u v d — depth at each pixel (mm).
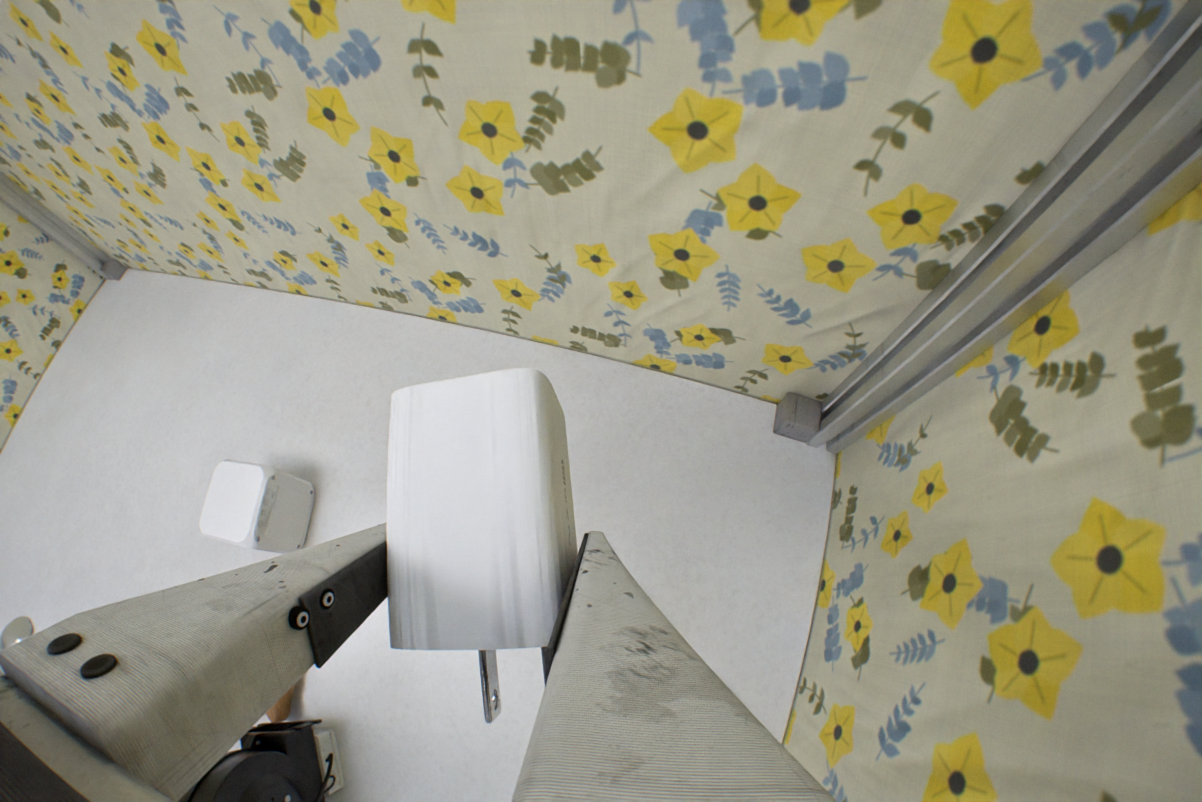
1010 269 156
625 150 222
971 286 187
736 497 403
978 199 162
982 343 205
